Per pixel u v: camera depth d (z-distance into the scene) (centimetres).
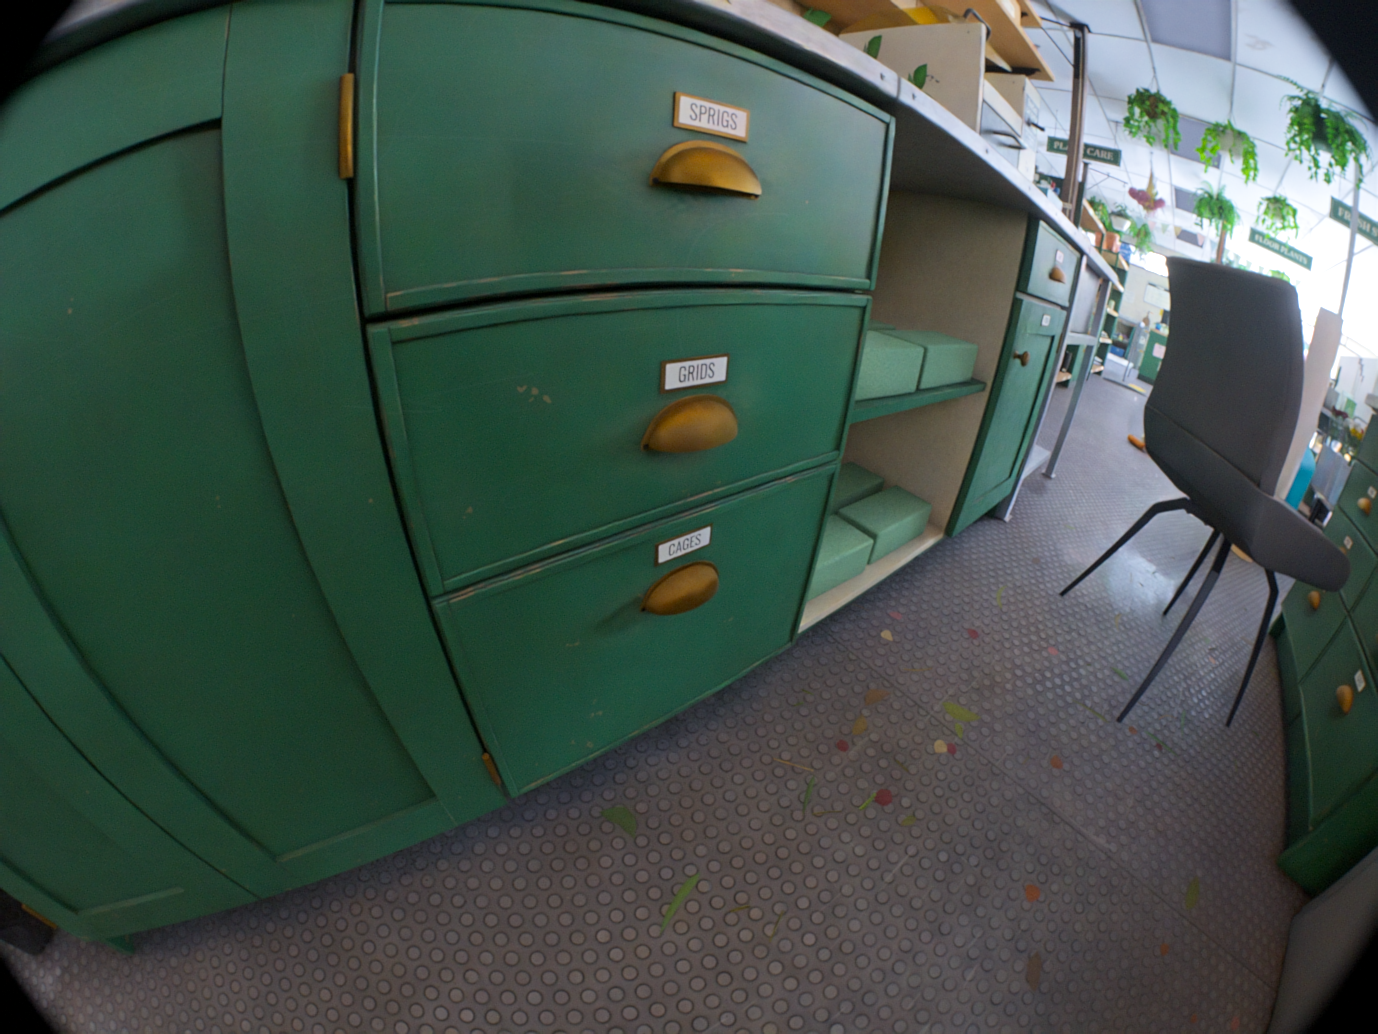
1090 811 57.6
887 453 115.1
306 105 14.5
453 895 49.1
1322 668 48.3
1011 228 71.7
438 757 42.0
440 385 27.7
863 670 87.2
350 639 31.1
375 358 24.1
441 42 16.5
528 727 47.9
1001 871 52.3
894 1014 37.8
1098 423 264.5
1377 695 24.7
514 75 19.9
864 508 98.4
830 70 29.3
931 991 39.5
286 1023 27.3
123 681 19.7
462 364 27.9
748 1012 39.9
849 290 49.6
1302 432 92.6
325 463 25.1
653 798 65.0
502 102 20.6
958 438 98.0
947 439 100.4
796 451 52.9
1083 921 42.3
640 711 59.3
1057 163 432.9
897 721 77.2
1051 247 76.3
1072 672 84.8
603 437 37.2
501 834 57.7
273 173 15.5
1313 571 41.6
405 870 50.4
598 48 21.3
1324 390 79.0
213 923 33.8
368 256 21.0
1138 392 441.9
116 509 16.9
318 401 23.2
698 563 51.4
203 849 27.2
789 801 65.1
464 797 47.1
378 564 30.3
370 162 18.2
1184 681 78.7
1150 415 74.4
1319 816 27.9
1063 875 49.4
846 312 47.0
